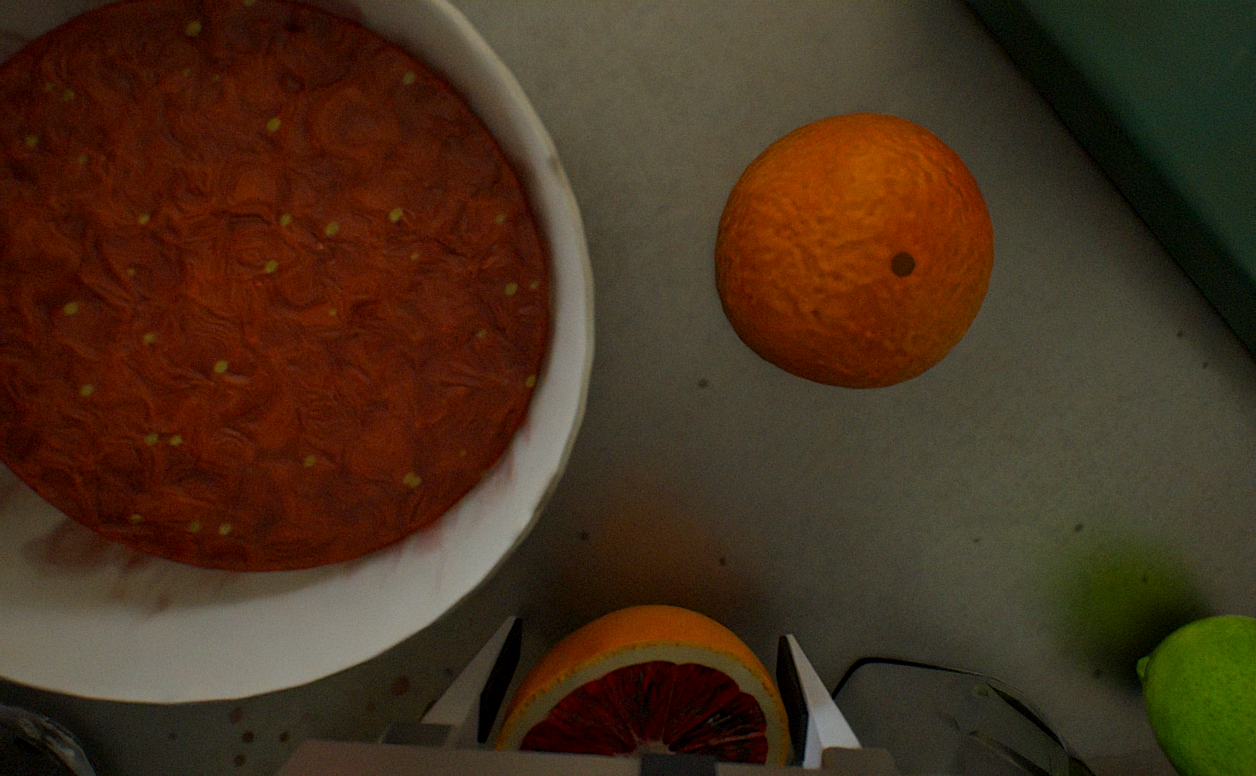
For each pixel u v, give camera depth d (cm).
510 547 12.0
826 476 18.6
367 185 13.4
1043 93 17.4
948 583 19.5
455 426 14.3
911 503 19.0
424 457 14.3
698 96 16.8
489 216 13.8
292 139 13.1
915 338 15.0
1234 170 16.3
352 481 14.2
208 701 11.7
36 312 13.0
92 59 12.6
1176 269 18.9
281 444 13.9
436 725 12.8
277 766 18.0
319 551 14.3
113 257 13.1
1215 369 19.5
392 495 14.3
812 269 14.5
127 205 13.0
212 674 12.0
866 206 14.3
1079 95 16.3
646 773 10.8
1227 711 16.9
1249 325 18.3
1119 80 15.7
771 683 15.6
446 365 14.1
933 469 19.0
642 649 14.7
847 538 19.0
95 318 13.2
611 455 17.8
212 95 12.9
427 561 13.4
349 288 13.7
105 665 11.9
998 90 17.6
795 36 16.8
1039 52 16.3
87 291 13.1
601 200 16.9
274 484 14.0
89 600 12.7
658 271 17.3
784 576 18.9
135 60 12.6
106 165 12.8
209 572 14.0
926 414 18.7
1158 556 20.2
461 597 12.0
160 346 13.4
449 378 14.1
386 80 13.2
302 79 13.0
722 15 16.6
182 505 13.9
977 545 19.5
